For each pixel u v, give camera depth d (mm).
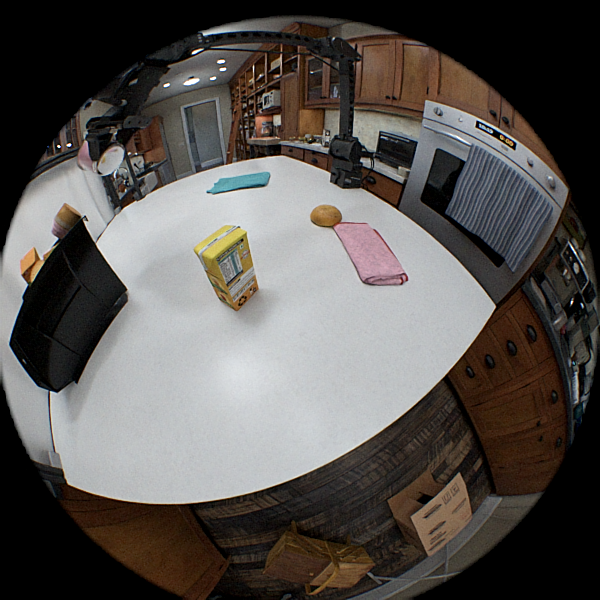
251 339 236
